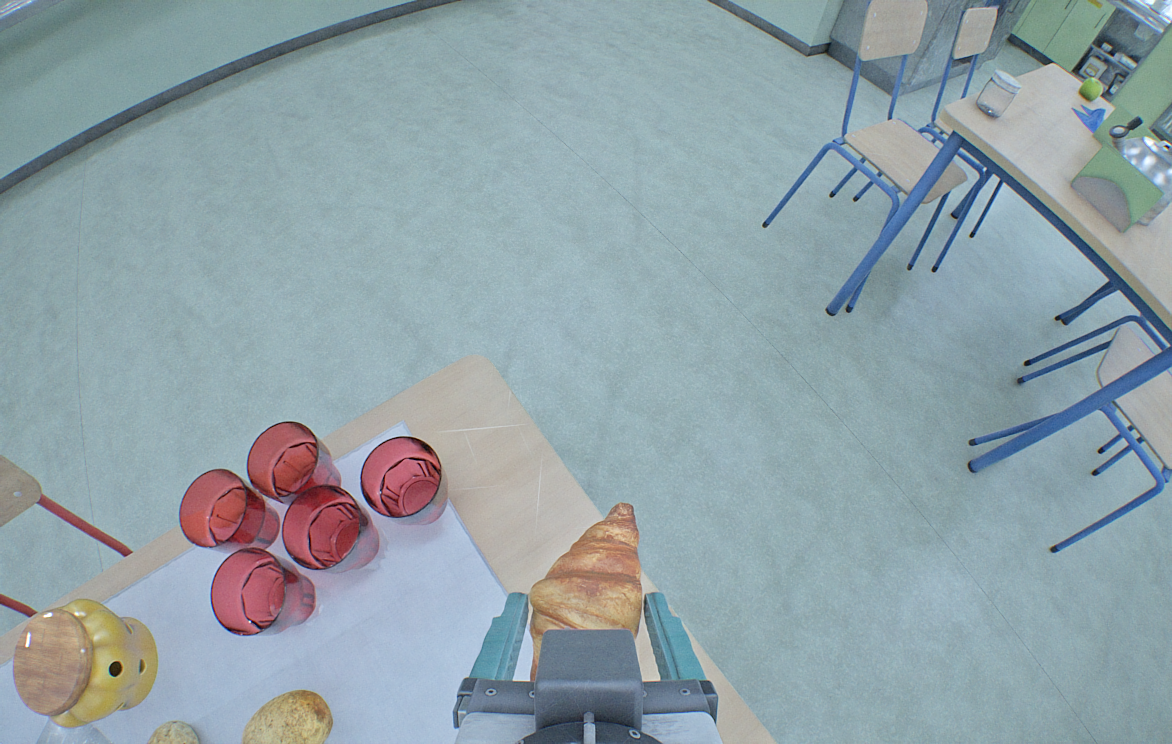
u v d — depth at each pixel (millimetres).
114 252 1508
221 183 1707
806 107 2198
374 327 1394
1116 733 846
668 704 141
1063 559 1116
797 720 931
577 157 1836
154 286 1433
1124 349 960
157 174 1742
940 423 1335
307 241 1556
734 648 1014
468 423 580
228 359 1310
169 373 1272
